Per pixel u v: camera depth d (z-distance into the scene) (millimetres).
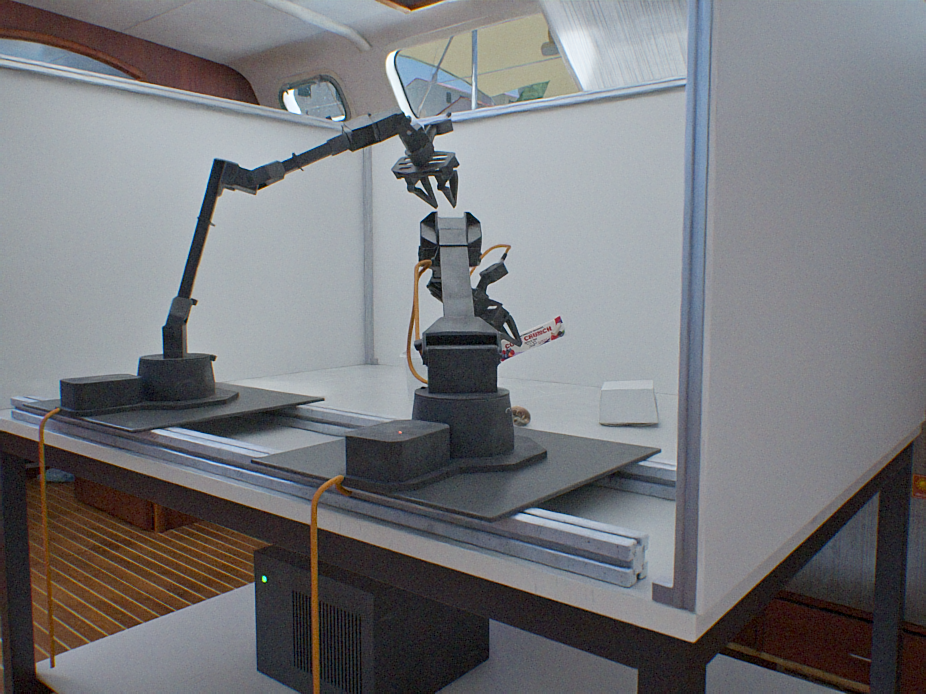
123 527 3289
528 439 1058
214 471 1092
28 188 1621
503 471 922
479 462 930
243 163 2024
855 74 930
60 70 1643
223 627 1844
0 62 1549
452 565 809
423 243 1220
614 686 1582
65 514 3465
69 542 3106
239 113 2006
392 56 2906
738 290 664
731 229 643
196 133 1914
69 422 1376
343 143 1449
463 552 799
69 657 1701
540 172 1984
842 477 994
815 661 1913
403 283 2308
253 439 1318
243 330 2053
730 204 639
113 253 1769
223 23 2836
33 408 1378
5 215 1590
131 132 1786
